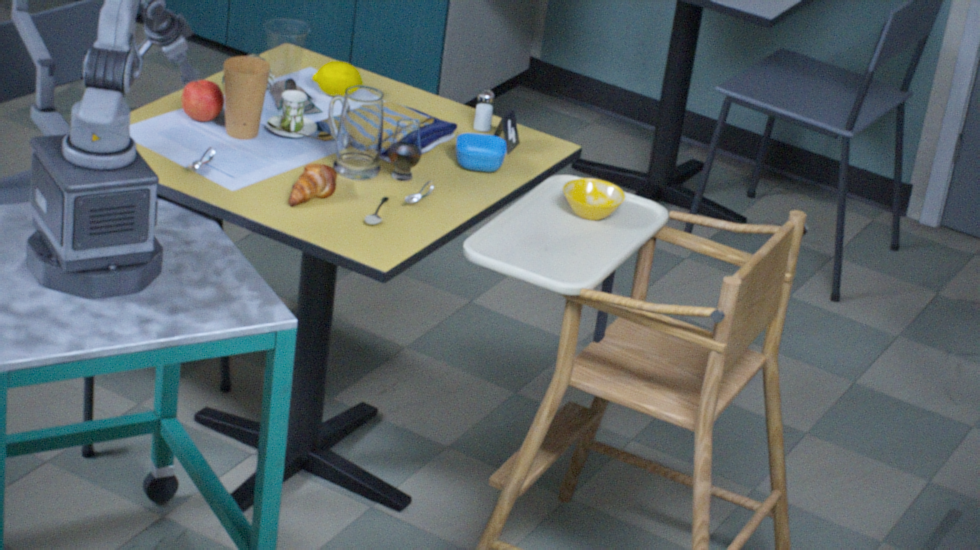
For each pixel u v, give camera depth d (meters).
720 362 3.778
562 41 6.504
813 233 5.954
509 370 5.054
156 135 4.184
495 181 4.205
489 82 6.389
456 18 6.067
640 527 4.537
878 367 5.310
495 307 5.323
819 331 5.438
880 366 5.316
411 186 4.134
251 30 6.364
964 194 6.032
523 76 6.621
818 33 6.077
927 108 5.999
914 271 5.824
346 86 4.434
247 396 4.794
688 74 5.840
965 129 5.966
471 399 4.913
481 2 6.173
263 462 3.805
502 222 4.036
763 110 5.553
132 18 3.657
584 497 4.611
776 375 4.145
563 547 4.432
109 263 3.663
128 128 3.638
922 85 5.974
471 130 4.410
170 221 3.956
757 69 5.737
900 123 5.772
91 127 3.592
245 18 6.361
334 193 4.061
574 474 4.506
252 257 5.386
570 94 6.558
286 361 3.718
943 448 5.000
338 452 4.639
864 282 5.723
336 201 4.032
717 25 6.227
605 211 4.067
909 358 5.373
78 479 4.417
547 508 4.554
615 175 6.052
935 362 5.373
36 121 3.795
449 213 4.050
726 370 4.055
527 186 4.231
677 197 5.975
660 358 4.062
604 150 6.271
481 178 4.209
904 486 4.825
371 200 4.055
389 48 6.139
